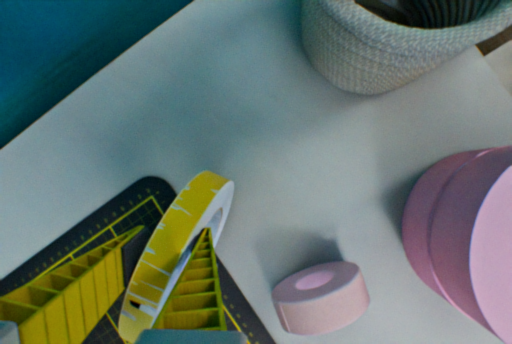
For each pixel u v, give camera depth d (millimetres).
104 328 273
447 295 203
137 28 334
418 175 252
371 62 182
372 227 255
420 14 248
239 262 265
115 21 305
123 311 150
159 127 274
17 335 76
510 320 155
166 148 273
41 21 252
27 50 269
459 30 132
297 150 262
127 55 278
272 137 264
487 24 131
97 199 278
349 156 258
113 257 135
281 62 264
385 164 255
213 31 270
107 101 279
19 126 354
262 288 263
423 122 253
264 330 260
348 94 259
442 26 219
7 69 273
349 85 240
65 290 100
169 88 273
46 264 279
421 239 213
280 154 263
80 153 281
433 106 252
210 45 270
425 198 220
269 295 262
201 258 139
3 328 73
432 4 229
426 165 252
